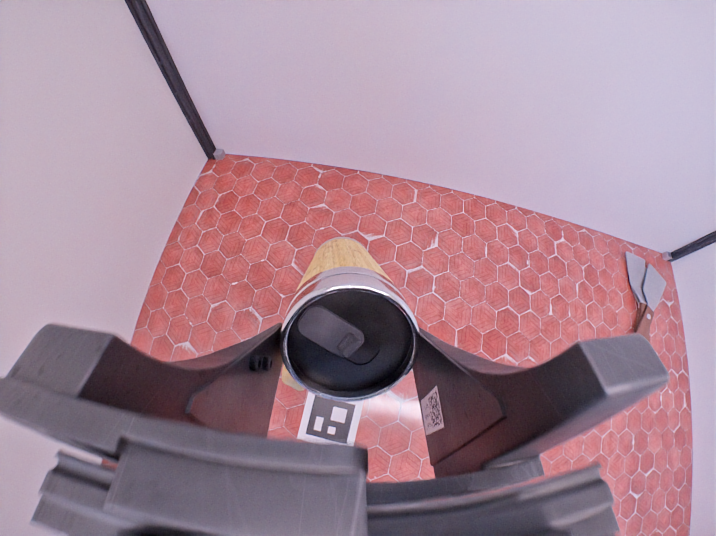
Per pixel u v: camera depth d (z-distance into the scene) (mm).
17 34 138
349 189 537
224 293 451
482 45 275
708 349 389
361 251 195
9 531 157
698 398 383
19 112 167
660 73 217
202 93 407
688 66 194
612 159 362
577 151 375
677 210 399
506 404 58
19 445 192
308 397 400
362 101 397
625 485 342
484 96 342
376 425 390
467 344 441
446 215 528
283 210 514
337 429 385
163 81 356
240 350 92
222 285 456
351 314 127
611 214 480
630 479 345
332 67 347
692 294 455
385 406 401
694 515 297
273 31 299
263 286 460
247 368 91
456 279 481
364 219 515
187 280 455
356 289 117
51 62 180
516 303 470
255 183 535
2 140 159
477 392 71
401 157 499
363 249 215
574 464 363
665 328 462
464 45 281
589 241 531
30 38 150
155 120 370
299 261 479
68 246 265
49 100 194
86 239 293
